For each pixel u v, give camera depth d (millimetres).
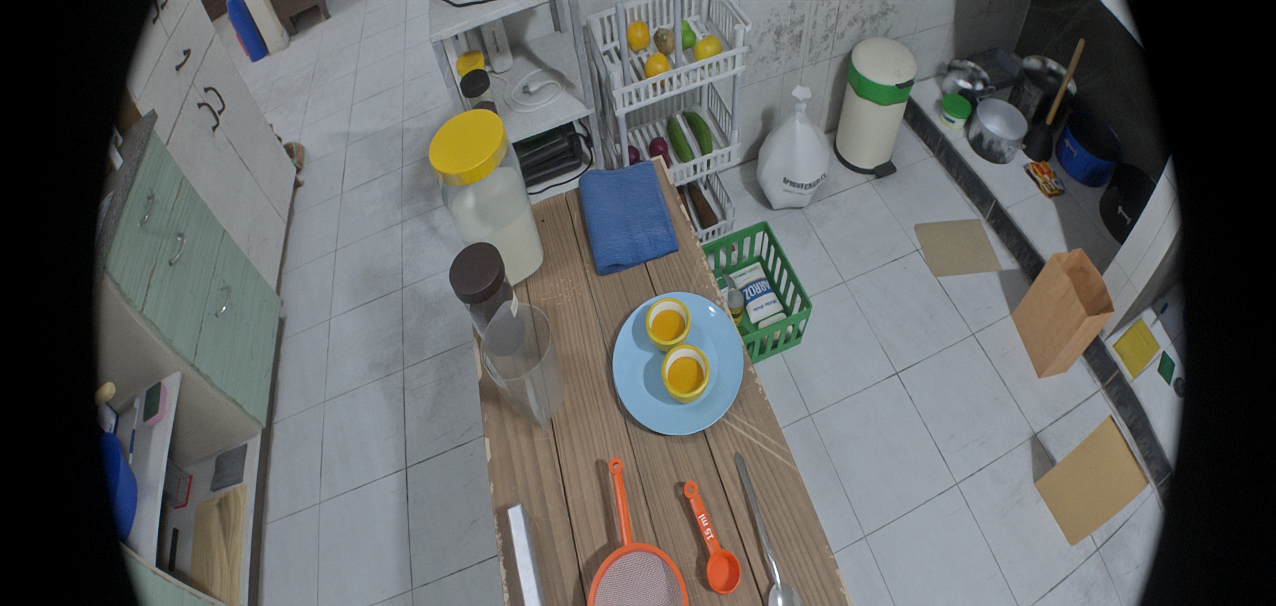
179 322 1285
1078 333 1301
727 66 1377
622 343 709
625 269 796
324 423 1689
